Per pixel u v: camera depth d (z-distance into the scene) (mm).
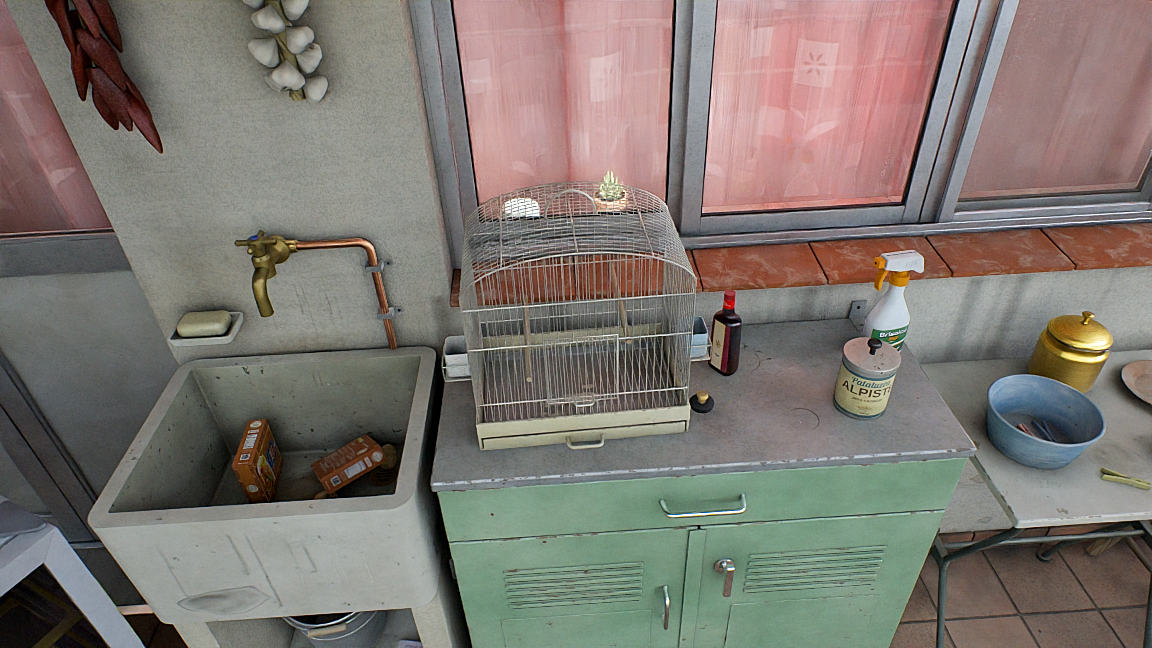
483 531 1261
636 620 1451
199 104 1172
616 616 1438
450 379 1251
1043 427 1384
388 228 1324
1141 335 1577
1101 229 1510
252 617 1299
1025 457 1300
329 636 1620
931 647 1787
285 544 1178
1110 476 1278
